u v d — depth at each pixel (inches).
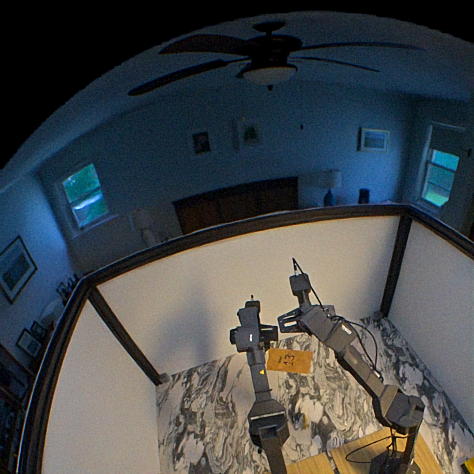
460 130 65.17
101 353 27.96
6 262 35.59
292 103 66.51
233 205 101.16
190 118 58.49
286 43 11.58
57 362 17.34
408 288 44.07
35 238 49.83
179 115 55.01
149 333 36.90
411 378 45.92
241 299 39.48
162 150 66.04
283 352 49.08
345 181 109.44
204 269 32.51
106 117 31.61
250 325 24.19
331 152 93.40
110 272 25.12
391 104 72.55
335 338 20.29
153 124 53.20
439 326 40.00
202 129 65.08
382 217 35.02
